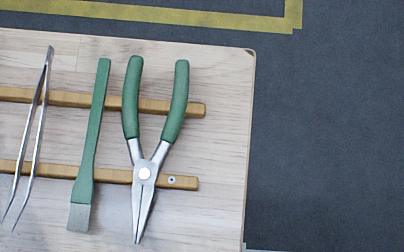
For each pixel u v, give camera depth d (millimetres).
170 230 373
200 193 381
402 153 1272
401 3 1400
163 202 379
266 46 1362
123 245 370
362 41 1366
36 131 396
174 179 371
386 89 1324
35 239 371
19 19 1387
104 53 416
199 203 379
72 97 392
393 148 1276
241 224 374
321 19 1386
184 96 380
